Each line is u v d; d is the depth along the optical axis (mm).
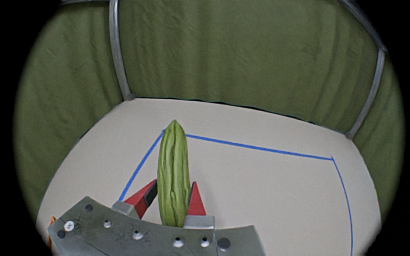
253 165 264
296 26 199
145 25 302
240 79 422
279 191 205
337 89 264
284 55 301
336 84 256
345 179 172
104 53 314
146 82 522
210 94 493
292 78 347
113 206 50
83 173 190
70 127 246
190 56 399
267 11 204
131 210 54
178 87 505
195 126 378
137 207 63
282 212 166
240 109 477
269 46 303
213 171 253
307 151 291
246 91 453
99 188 177
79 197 131
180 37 338
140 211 65
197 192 88
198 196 82
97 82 344
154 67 454
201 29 315
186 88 498
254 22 250
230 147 310
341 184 166
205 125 383
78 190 144
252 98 478
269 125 395
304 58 273
